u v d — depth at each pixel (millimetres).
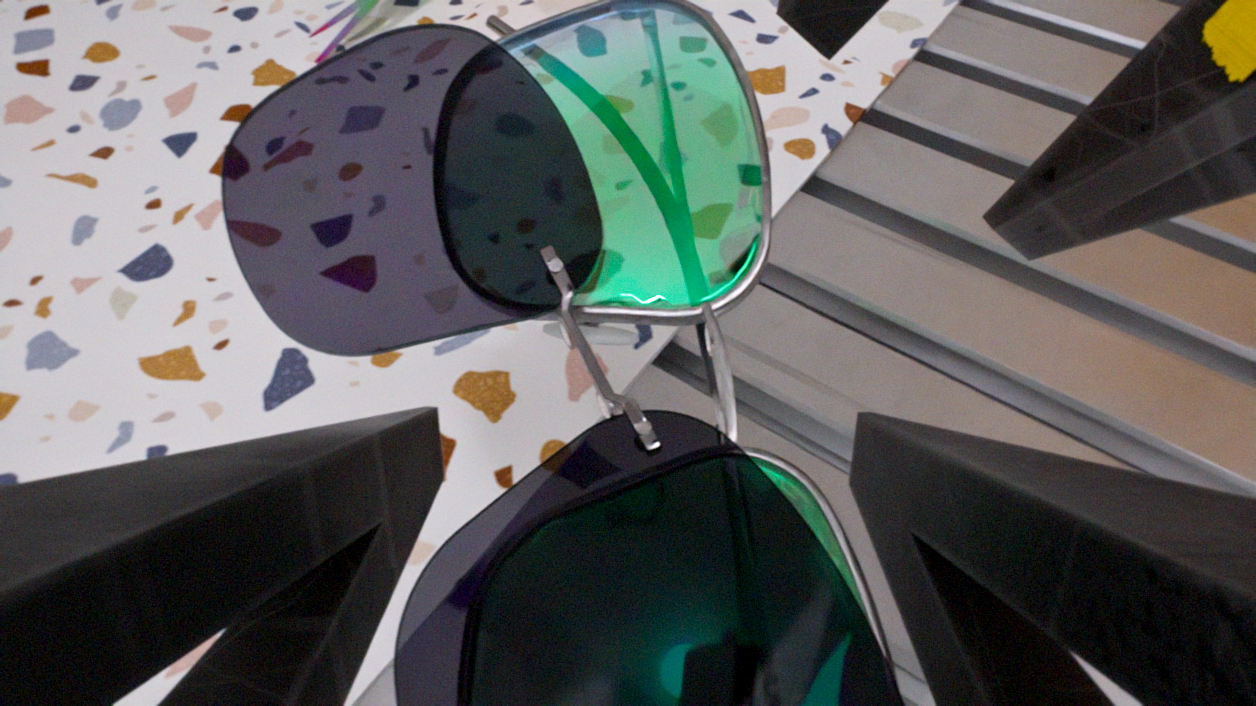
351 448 78
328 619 77
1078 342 205
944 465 76
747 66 273
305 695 72
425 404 202
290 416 202
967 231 229
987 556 69
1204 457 186
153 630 52
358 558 83
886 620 168
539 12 297
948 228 231
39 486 59
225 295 226
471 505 186
